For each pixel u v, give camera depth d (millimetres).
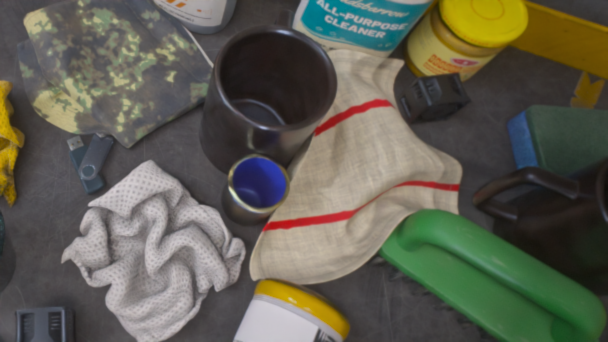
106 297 376
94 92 451
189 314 364
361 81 431
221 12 464
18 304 393
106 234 396
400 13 384
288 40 377
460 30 407
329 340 325
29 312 353
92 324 387
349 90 424
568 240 340
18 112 463
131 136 436
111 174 438
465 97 424
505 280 325
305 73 390
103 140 440
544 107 429
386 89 465
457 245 331
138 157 444
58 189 432
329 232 403
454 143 450
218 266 381
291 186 429
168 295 375
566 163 408
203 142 433
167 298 375
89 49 471
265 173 396
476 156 445
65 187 433
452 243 333
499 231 406
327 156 433
